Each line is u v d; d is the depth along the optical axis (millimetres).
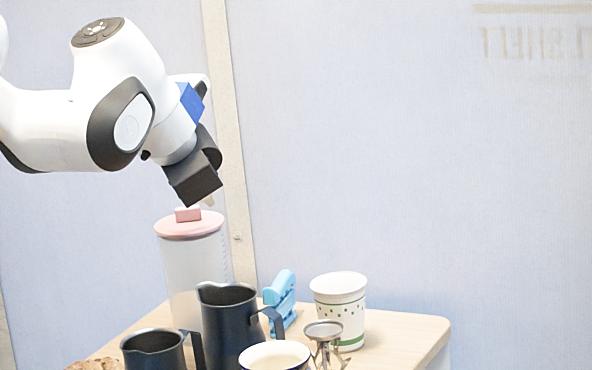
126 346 1540
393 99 1746
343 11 1736
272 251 1914
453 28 1673
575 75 1617
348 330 1676
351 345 1687
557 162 1667
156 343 1565
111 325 2108
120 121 1408
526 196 1703
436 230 1781
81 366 1678
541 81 1641
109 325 2110
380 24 1718
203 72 1866
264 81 1826
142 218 2005
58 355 2186
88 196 2041
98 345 2136
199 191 1542
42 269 2137
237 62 1835
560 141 1655
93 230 2059
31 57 2002
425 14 1684
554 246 1707
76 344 2158
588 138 1636
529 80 1648
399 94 1739
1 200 2128
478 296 1784
